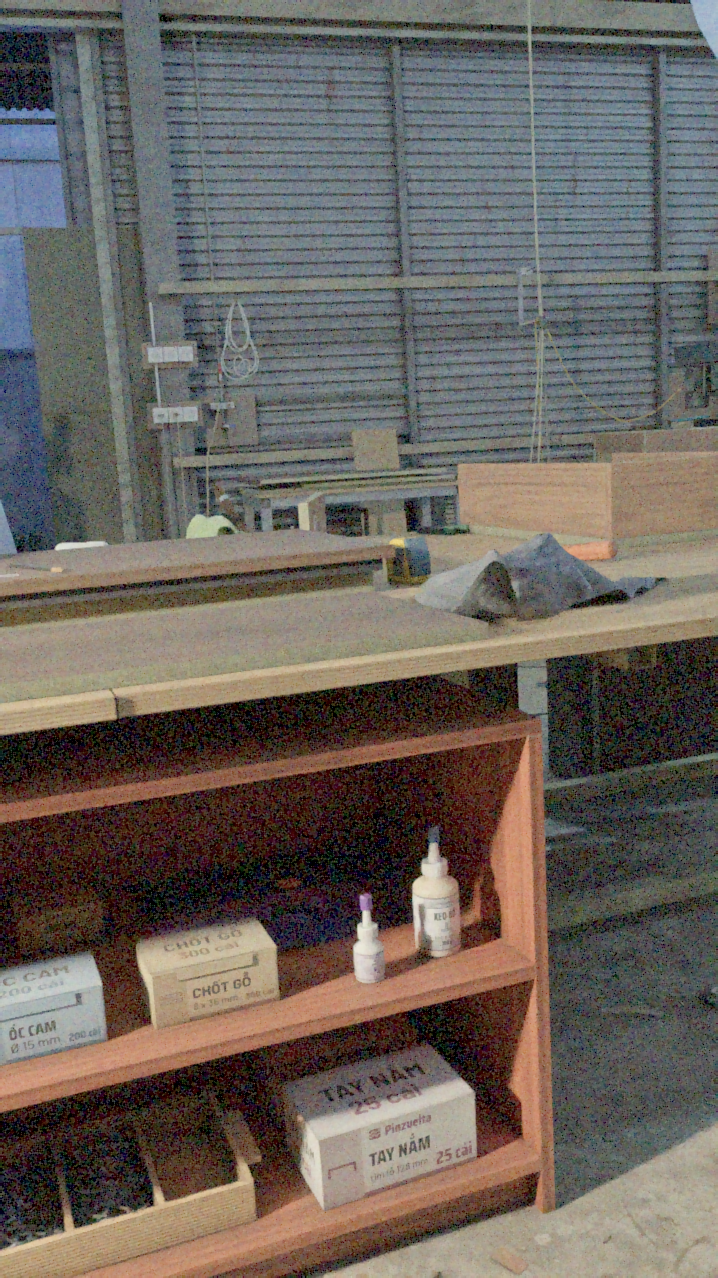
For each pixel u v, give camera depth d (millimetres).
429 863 1321
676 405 7842
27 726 993
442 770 1480
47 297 6726
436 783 1505
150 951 1237
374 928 1267
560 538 2153
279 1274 1268
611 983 1908
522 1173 1334
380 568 1564
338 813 1706
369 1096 1329
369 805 1723
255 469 7294
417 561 1661
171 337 6624
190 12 6487
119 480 6997
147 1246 1214
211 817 1633
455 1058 1558
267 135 6946
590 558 1839
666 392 7807
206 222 6815
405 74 7111
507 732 1233
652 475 2007
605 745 2886
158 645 1166
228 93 6854
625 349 7784
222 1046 1166
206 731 1274
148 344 6586
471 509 2482
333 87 7016
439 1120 1312
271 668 1103
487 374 7550
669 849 2494
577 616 1307
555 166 7431
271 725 1284
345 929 1414
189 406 6703
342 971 1304
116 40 6666
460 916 1435
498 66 7225
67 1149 1366
